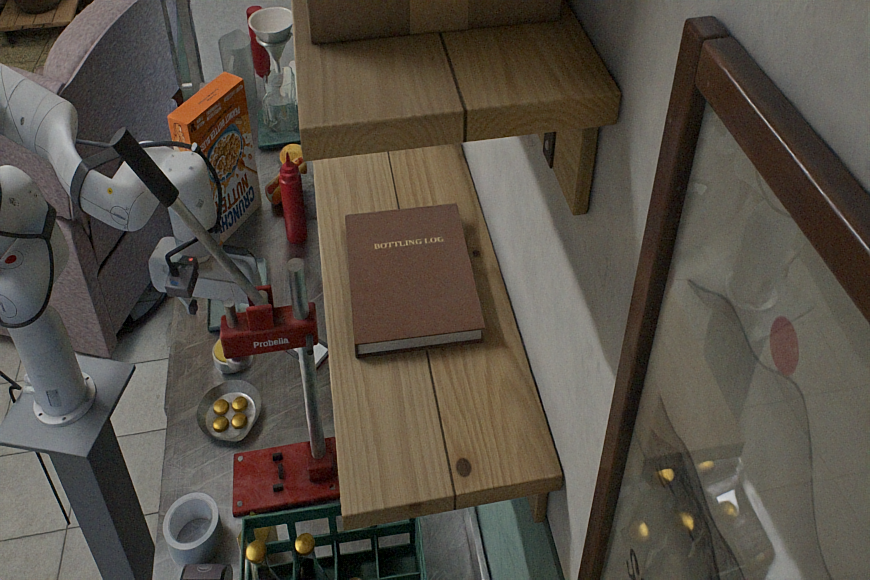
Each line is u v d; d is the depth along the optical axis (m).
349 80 0.551
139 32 2.574
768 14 0.364
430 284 0.936
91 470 1.645
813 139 0.329
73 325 2.748
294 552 1.290
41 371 1.491
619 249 0.579
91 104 2.386
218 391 1.600
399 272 0.950
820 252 0.311
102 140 2.508
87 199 1.165
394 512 0.761
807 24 0.336
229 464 1.493
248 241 1.933
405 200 1.080
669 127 0.433
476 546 1.310
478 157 1.064
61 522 2.454
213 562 1.357
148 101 2.764
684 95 0.412
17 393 2.801
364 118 0.518
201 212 1.224
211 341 1.707
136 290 2.982
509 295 0.955
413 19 0.587
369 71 0.559
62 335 1.499
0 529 2.437
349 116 0.519
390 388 0.855
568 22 0.611
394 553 1.355
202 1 2.382
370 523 0.764
